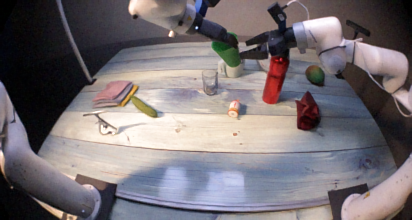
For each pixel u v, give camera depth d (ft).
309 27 1.031
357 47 1.054
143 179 1.409
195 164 1.518
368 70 1.010
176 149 1.643
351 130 1.676
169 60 3.076
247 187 1.334
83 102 2.305
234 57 1.524
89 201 1.030
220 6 3.310
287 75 2.568
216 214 1.184
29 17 2.778
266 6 3.155
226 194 1.301
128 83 2.364
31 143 5.030
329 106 2.006
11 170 0.357
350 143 1.542
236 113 1.850
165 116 1.984
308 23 1.038
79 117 2.048
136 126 1.884
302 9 3.013
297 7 3.008
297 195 1.232
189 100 2.178
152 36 4.026
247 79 2.488
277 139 1.675
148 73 2.765
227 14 3.444
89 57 4.584
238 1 3.168
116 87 2.326
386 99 4.275
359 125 1.721
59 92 6.094
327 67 1.112
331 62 1.055
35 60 4.524
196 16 1.039
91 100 2.323
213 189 1.338
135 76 2.728
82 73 5.141
